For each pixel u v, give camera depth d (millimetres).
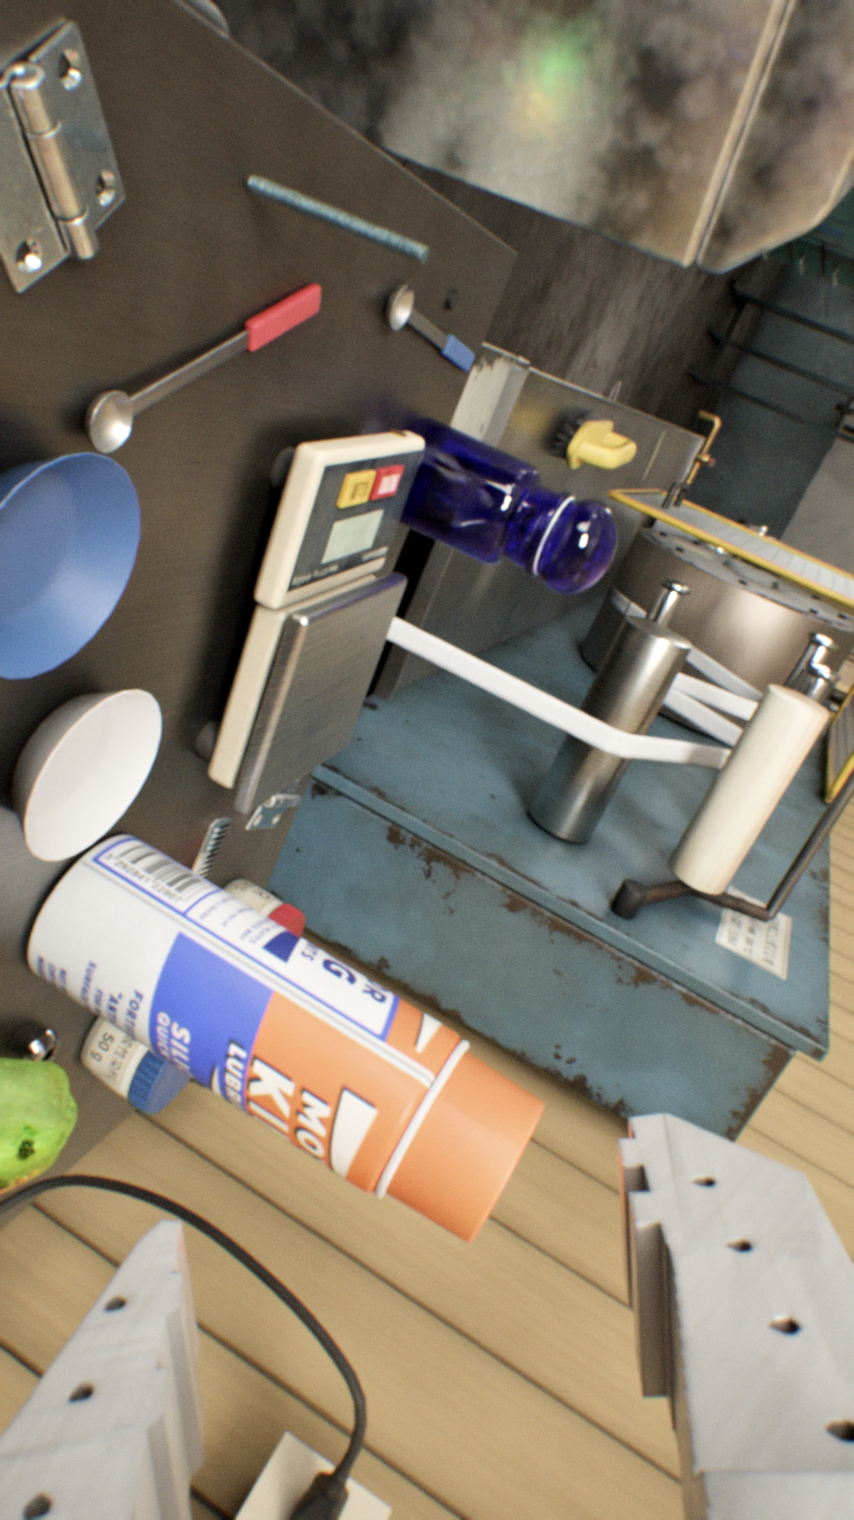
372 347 506
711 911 1026
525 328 3281
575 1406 717
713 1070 907
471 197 2483
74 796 457
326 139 389
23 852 448
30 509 343
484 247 566
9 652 352
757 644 1546
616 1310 806
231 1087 464
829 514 8015
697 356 6263
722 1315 78
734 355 7607
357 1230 779
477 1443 665
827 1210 1018
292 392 459
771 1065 887
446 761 1109
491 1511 630
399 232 474
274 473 476
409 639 1040
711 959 931
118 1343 83
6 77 256
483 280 587
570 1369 742
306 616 487
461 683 1374
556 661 1671
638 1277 92
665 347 5311
